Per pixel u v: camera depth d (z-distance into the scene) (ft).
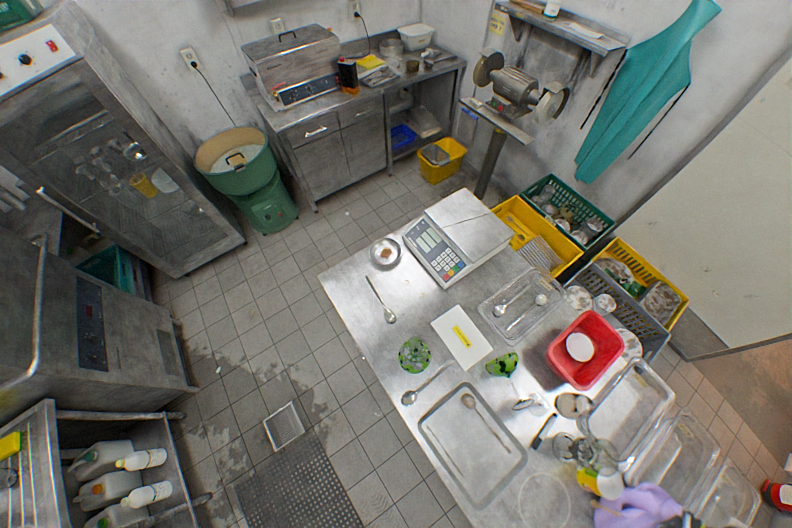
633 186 4.687
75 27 2.592
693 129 3.445
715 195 3.515
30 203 4.206
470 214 3.301
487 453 2.391
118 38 3.722
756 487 3.937
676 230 4.279
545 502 2.180
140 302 4.742
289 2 4.910
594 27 3.772
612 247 5.575
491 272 3.337
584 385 2.406
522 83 4.478
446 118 8.194
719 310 4.188
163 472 3.905
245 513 4.155
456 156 7.906
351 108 5.610
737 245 3.531
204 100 5.360
